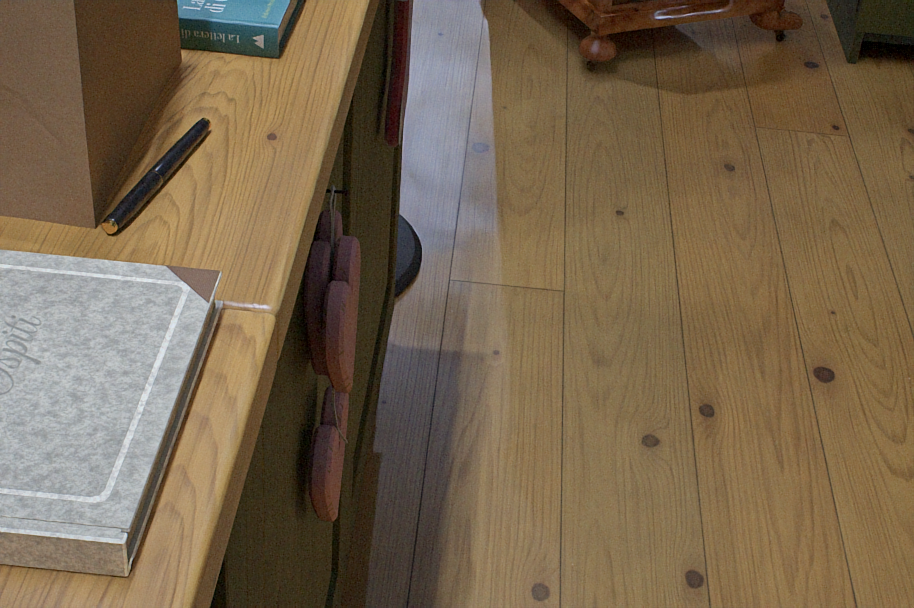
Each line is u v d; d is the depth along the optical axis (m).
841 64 3.222
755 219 2.647
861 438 2.153
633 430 2.128
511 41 3.189
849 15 3.254
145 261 0.792
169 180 0.864
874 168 2.840
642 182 2.726
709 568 1.908
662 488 2.029
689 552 1.930
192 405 0.696
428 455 2.049
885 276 2.522
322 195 0.917
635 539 1.942
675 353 2.291
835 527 1.991
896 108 3.063
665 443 2.110
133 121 0.892
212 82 0.970
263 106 0.948
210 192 0.856
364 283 1.628
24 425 0.643
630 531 1.954
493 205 2.617
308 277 1.054
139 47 0.900
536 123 2.886
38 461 0.625
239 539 0.839
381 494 1.976
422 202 2.607
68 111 0.774
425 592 1.835
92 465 0.625
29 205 0.814
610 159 2.789
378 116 1.594
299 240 0.828
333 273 1.070
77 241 0.803
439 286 2.394
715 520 1.984
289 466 1.089
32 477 0.616
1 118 0.788
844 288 2.482
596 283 2.436
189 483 0.652
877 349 2.342
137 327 0.708
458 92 2.970
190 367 0.709
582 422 2.134
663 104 2.996
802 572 1.915
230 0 1.020
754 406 2.196
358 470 1.755
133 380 0.674
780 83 3.119
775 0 3.176
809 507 2.020
